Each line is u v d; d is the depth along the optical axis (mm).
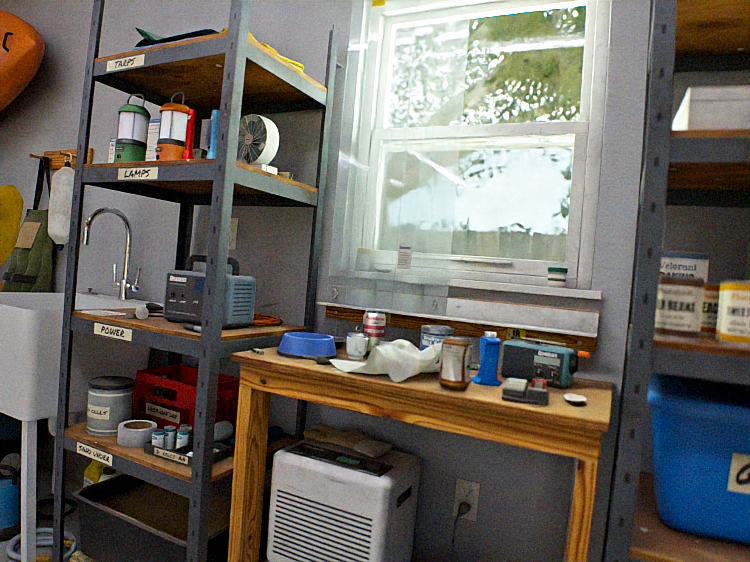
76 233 1493
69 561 1647
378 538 1212
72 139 2327
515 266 1486
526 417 970
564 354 1172
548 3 1490
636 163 1308
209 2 1975
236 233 1871
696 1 980
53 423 1798
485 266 1524
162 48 1363
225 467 1359
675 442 901
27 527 1490
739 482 855
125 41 2187
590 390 1189
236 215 1879
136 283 2017
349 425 1652
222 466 1364
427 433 1537
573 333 1276
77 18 2351
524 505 1407
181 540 1413
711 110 851
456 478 1494
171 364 1908
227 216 1265
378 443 1424
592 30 1435
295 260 1760
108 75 1568
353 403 1164
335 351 1363
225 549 1433
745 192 1153
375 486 1218
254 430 1319
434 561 1515
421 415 1092
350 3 1695
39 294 1999
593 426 917
